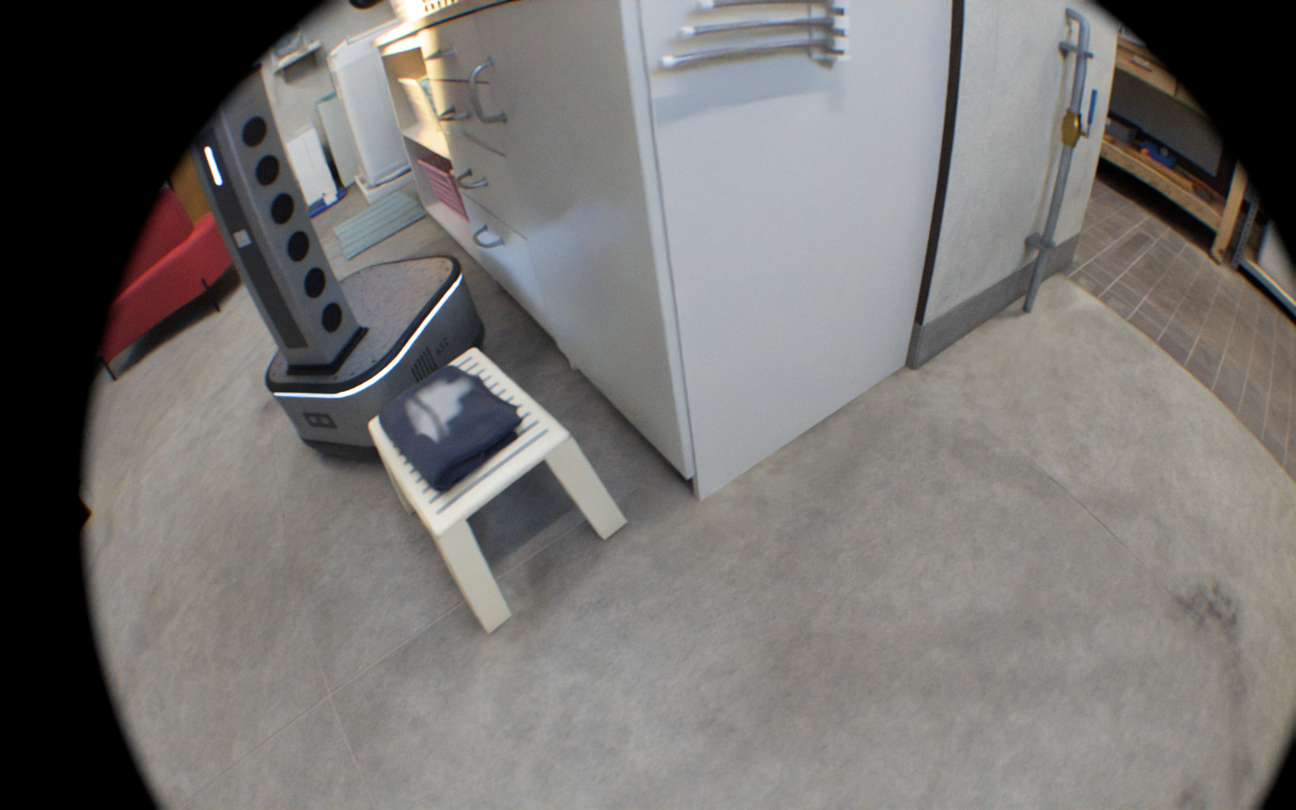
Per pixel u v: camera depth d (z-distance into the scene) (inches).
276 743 29.91
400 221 74.89
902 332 42.71
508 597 36.46
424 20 27.52
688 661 33.42
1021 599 33.79
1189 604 31.48
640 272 26.16
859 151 26.70
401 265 44.70
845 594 35.20
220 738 29.53
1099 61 31.97
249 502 43.32
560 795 28.97
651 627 34.81
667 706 31.90
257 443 48.14
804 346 35.75
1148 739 26.67
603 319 33.70
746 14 17.14
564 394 46.90
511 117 27.32
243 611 36.33
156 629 35.06
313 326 33.06
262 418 50.49
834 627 34.01
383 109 72.61
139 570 39.39
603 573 37.13
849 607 34.68
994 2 21.36
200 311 75.75
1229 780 22.89
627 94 17.93
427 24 27.55
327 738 30.50
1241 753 23.70
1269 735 23.51
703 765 29.78
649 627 34.81
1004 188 36.71
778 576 36.25
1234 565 32.53
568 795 28.97
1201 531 34.85
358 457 42.97
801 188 26.35
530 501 40.81
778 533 38.03
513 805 28.57
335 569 38.37
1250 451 39.16
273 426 49.33
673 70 17.74
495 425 31.28
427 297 40.36
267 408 51.40
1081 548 35.41
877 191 29.85
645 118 18.86
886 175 29.30
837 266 32.42
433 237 69.00
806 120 23.25
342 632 35.23
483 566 32.06
